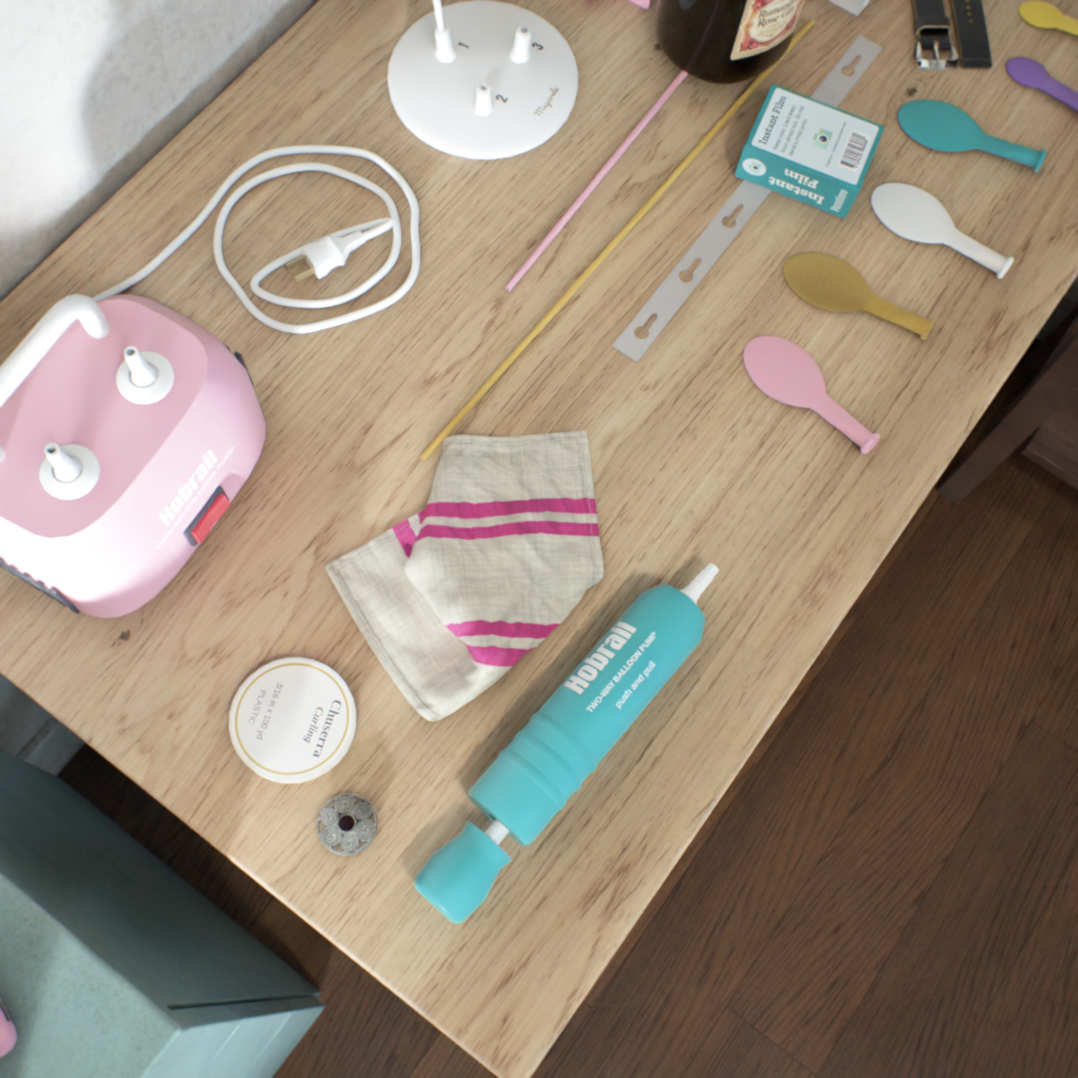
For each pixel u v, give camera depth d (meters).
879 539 0.862
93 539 0.722
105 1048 0.675
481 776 0.765
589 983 0.753
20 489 0.723
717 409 0.891
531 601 0.823
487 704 0.810
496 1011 0.745
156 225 0.925
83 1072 0.670
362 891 0.766
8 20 0.777
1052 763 1.582
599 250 0.934
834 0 1.024
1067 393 1.374
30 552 0.722
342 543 0.844
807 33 1.014
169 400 0.747
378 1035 1.437
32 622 0.816
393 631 0.823
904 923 1.506
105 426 0.739
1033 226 0.958
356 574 0.834
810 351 0.911
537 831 0.752
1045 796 1.567
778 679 0.824
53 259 0.911
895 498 0.873
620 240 0.935
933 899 1.517
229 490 0.826
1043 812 1.560
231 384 0.770
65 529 0.716
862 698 1.601
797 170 0.924
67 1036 0.676
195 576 0.832
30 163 0.869
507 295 0.917
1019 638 1.639
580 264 0.929
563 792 0.754
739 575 0.848
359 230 0.923
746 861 1.524
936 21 1.008
